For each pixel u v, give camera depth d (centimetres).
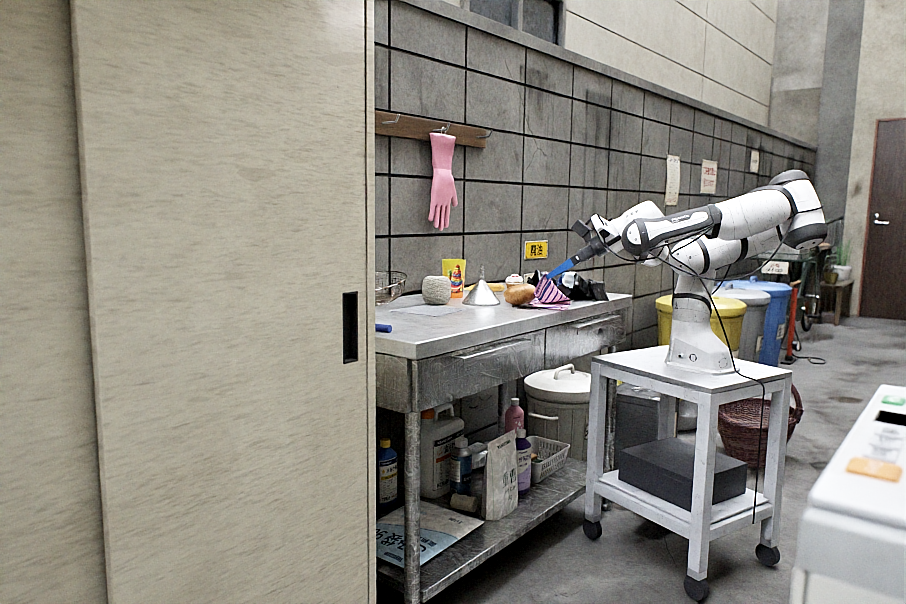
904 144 672.9
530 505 211.4
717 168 477.7
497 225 269.5
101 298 98.4
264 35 115.4
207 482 115.2
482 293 206.5
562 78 297.6
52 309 95.7
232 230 114.3
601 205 339.3
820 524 56.9
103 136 96.4
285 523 129.6
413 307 199.7
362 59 133.4
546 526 233.8
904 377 453.0
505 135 267.7
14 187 90.5
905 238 680.4
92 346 99.7
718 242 194.0
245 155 114.8
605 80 329.5
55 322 96.2
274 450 125.8
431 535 185.7
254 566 124.8
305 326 128.7
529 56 275.6
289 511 130.1
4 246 90.3
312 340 130.4
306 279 127.8
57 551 99.5
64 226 95.9
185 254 108.0
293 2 119.4
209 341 112.9
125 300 101.1
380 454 206.9
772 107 761.1
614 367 209.3
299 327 127.6
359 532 146.0
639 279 385.8
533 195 288.3
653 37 499.1
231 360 116.6
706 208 175.4
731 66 645.0
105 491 102.1
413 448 155.6
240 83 112.7
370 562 149.1
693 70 569.0
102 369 99.5
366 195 137.7
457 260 227.0
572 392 270.7
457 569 173.5
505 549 217.6
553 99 293.4
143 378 104.5
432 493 214.7
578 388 272.7
